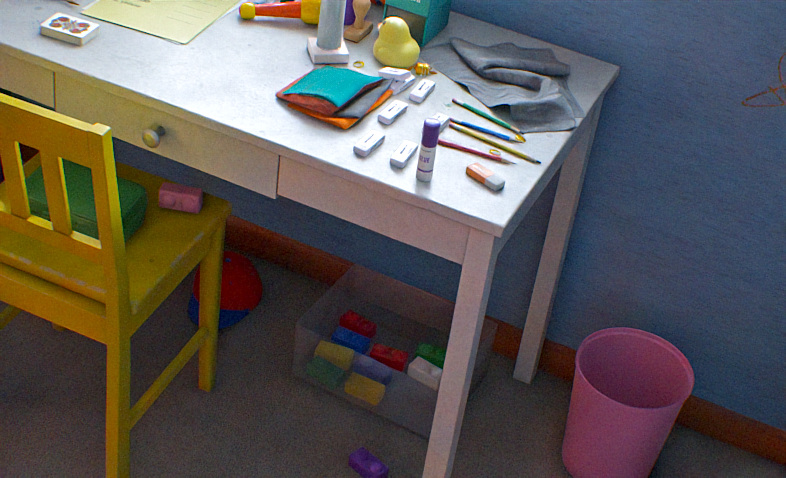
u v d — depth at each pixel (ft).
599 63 7.492
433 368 8.592
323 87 6.643
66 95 6.857
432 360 8.744
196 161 6.690
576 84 7.237
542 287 8.327
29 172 7.525
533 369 8.713
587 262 8.340
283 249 9.375
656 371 8.164
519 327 8.849
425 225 6.262
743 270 7.870
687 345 8.330
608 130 7.787
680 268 8.060
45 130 5.961
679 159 7.678
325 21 6.917
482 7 7.727
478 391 8.662
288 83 6.804
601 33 7.480
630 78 7.547
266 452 7.934
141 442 7.844
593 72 7.387
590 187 8.045
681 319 8.249
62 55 6.744
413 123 6.640
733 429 8.474
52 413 7.925
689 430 8.615
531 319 8.497
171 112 6.499
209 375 8.204
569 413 8.025
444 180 6.245
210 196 7.577
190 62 6.853
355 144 6.328
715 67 7.278
